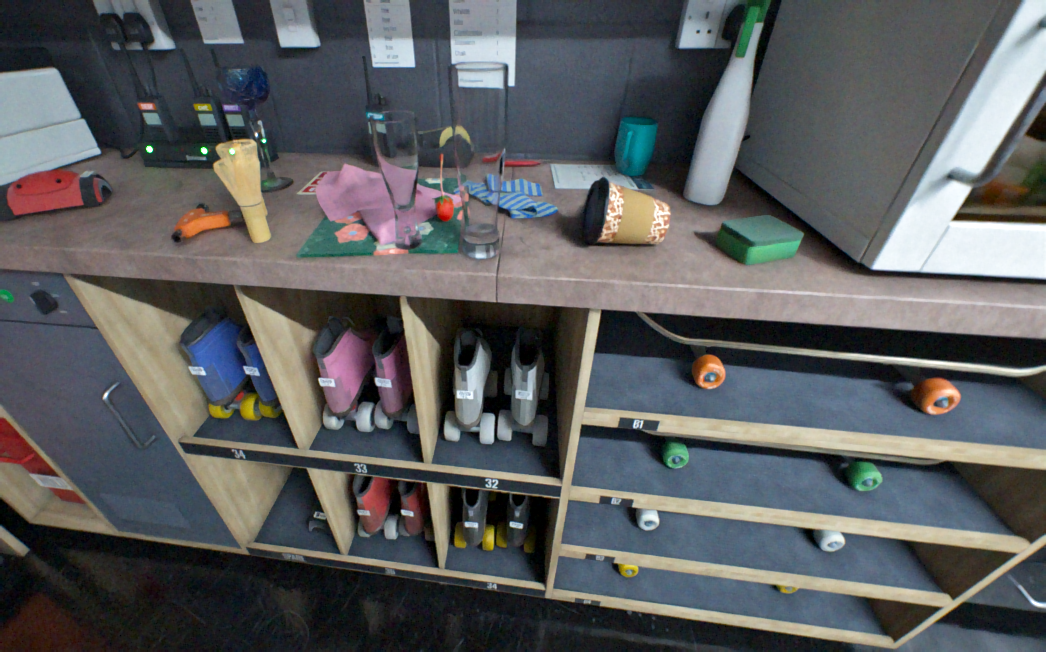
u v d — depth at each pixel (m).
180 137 0.908
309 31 0.811
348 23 0.823
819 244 0.569
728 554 0.863
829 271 0.509
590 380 0.705
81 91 0.969
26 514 1.136
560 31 0.785
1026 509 0.679
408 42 0.825
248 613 1.033
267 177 0.828
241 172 0.544
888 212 0.462
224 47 0.877
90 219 0.663
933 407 0.630
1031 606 0.957
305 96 0.910
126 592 1.073
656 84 0.812
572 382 0.669
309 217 0.661
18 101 0.808
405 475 0.792
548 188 0.761
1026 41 0.356
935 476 0.778
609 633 0.993
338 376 0.762
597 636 0.988
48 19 0.892
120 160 0.937
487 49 0.814
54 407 0.827
